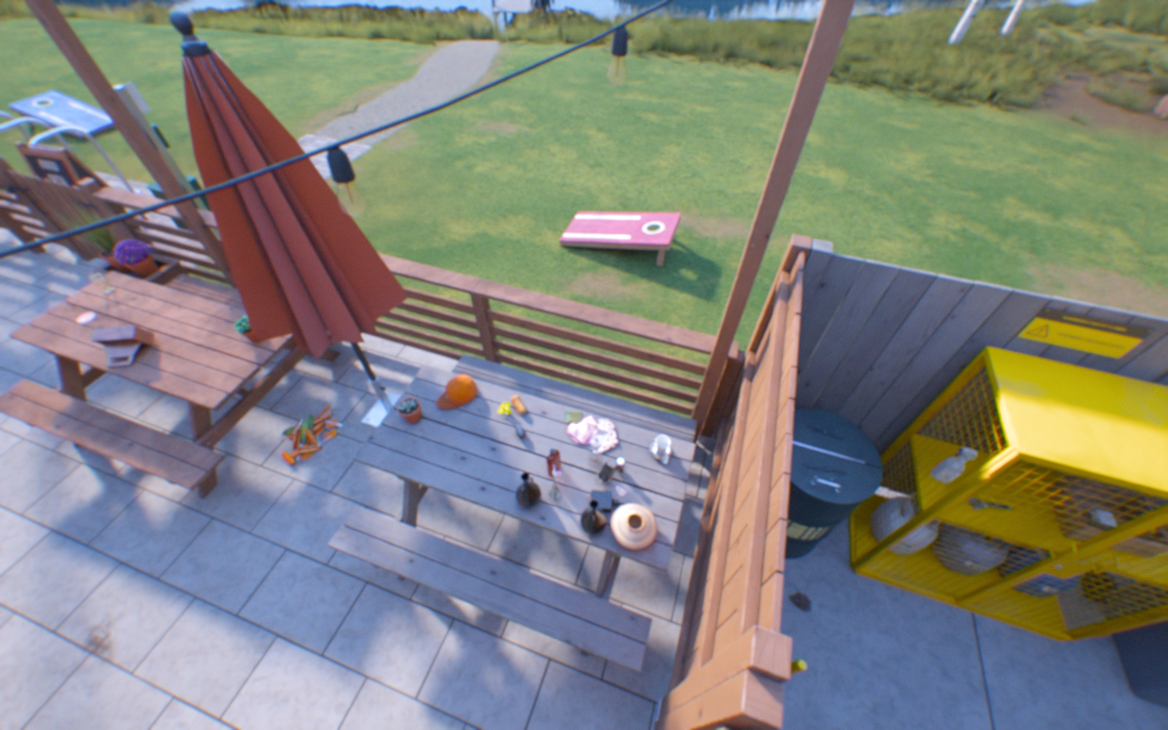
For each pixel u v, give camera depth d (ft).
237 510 10.313
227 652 8.551
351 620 8.930
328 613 9.000
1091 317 6.514
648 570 9.624
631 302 15.077
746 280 7.492
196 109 6.330
